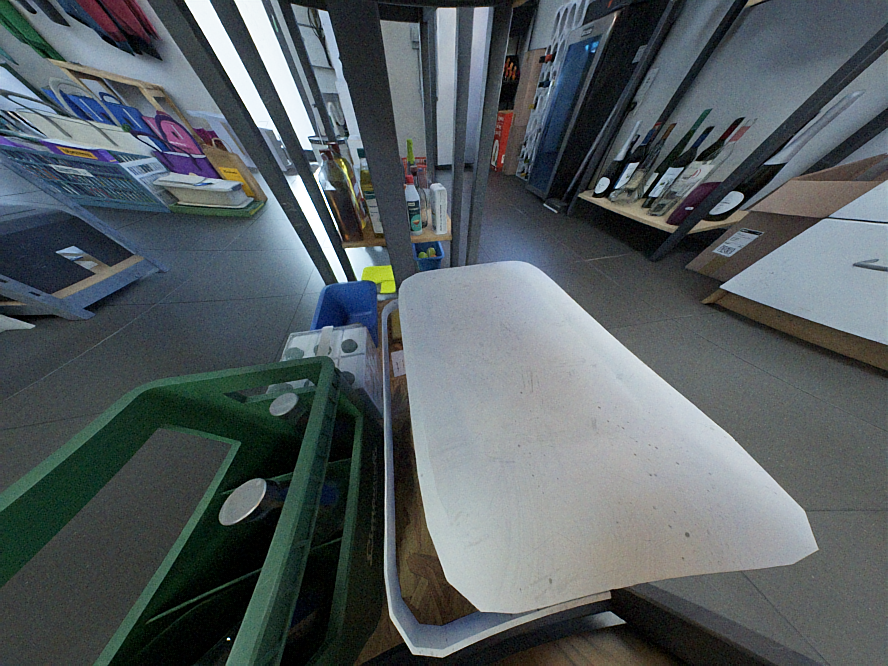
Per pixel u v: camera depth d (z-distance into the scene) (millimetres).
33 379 833
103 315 1038
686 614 285
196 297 1137
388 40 2787
